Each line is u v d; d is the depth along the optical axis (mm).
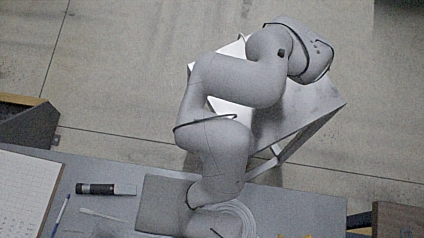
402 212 1094
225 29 2288
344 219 1122
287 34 790
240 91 682
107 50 2217
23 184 1113
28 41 2215
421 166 2075
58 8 2289
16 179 1117
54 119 2017
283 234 1102
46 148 1974
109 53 2211
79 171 1135
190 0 2341
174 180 1130
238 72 680
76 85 2143
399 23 2347
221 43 2258
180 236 1080
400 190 2031
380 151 2092
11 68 2160
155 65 2199
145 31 2264
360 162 2069
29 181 1116
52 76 2154
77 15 2280
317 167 2052
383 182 2041
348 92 2193
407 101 2190
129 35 2252
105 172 1137
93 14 2286
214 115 703
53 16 2271
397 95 2199
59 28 2249
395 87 2214
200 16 2309
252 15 2325
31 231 1075
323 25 2322
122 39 2242
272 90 665
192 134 688
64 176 1129
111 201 1112
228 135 671
